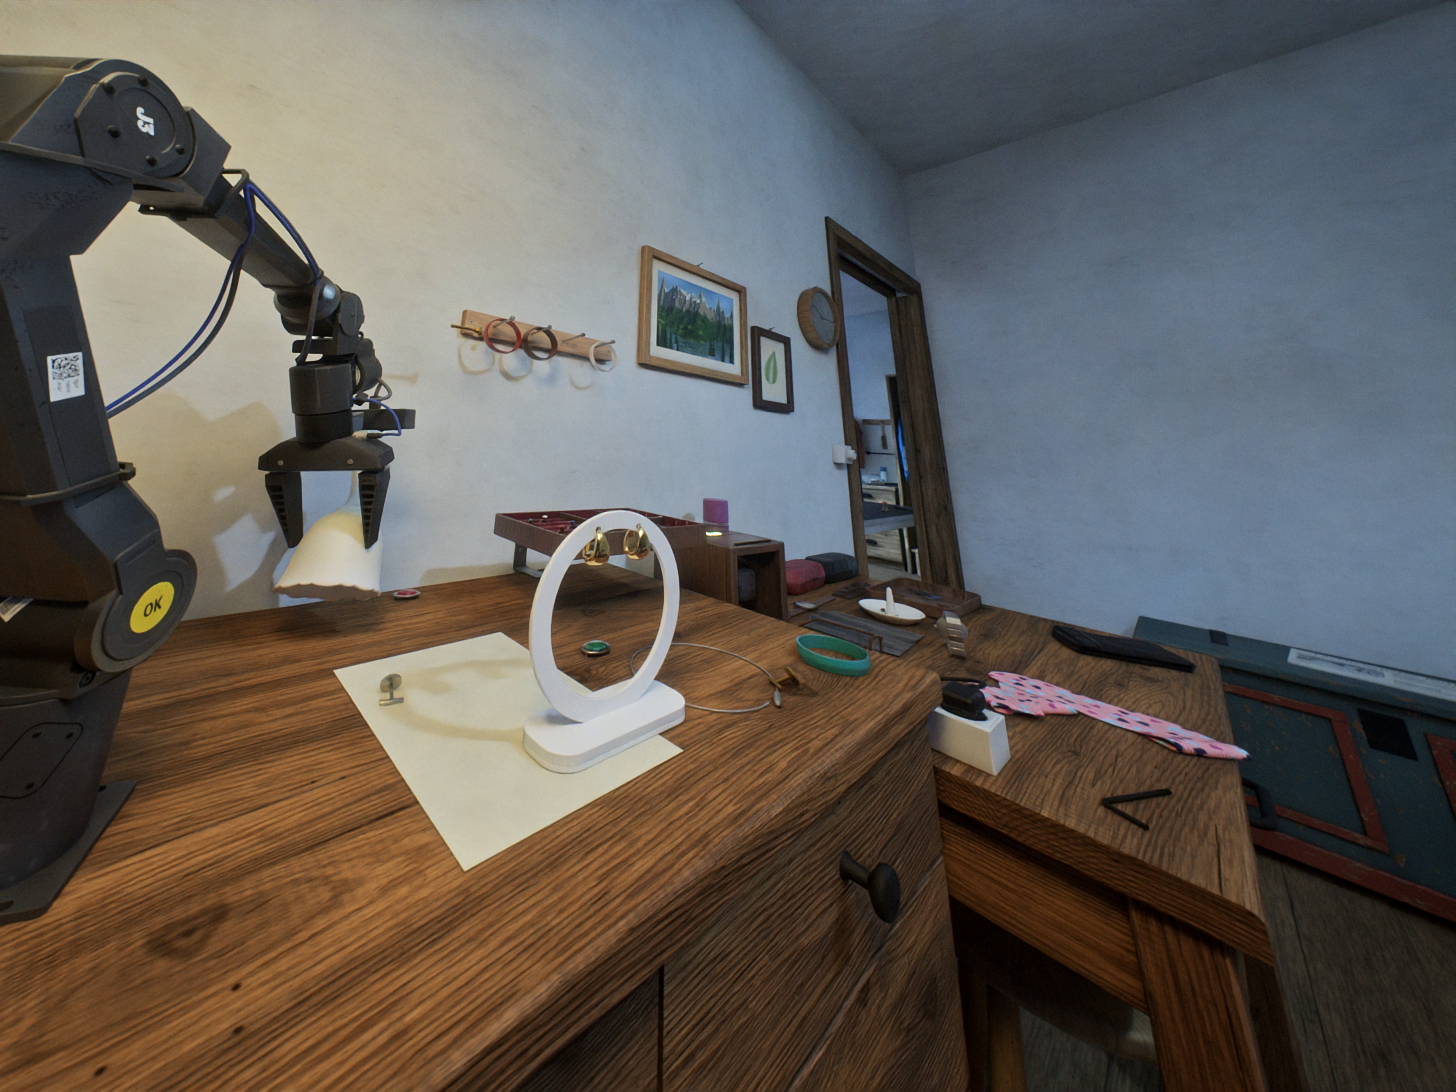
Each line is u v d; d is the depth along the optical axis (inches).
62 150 7.74
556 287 36.53
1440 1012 35.36
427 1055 6.37
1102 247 79.34
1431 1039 33.59
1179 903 13.98
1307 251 64.34
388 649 18.02
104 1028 6.46
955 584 81.75
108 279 20.57
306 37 27.82
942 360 92.43
